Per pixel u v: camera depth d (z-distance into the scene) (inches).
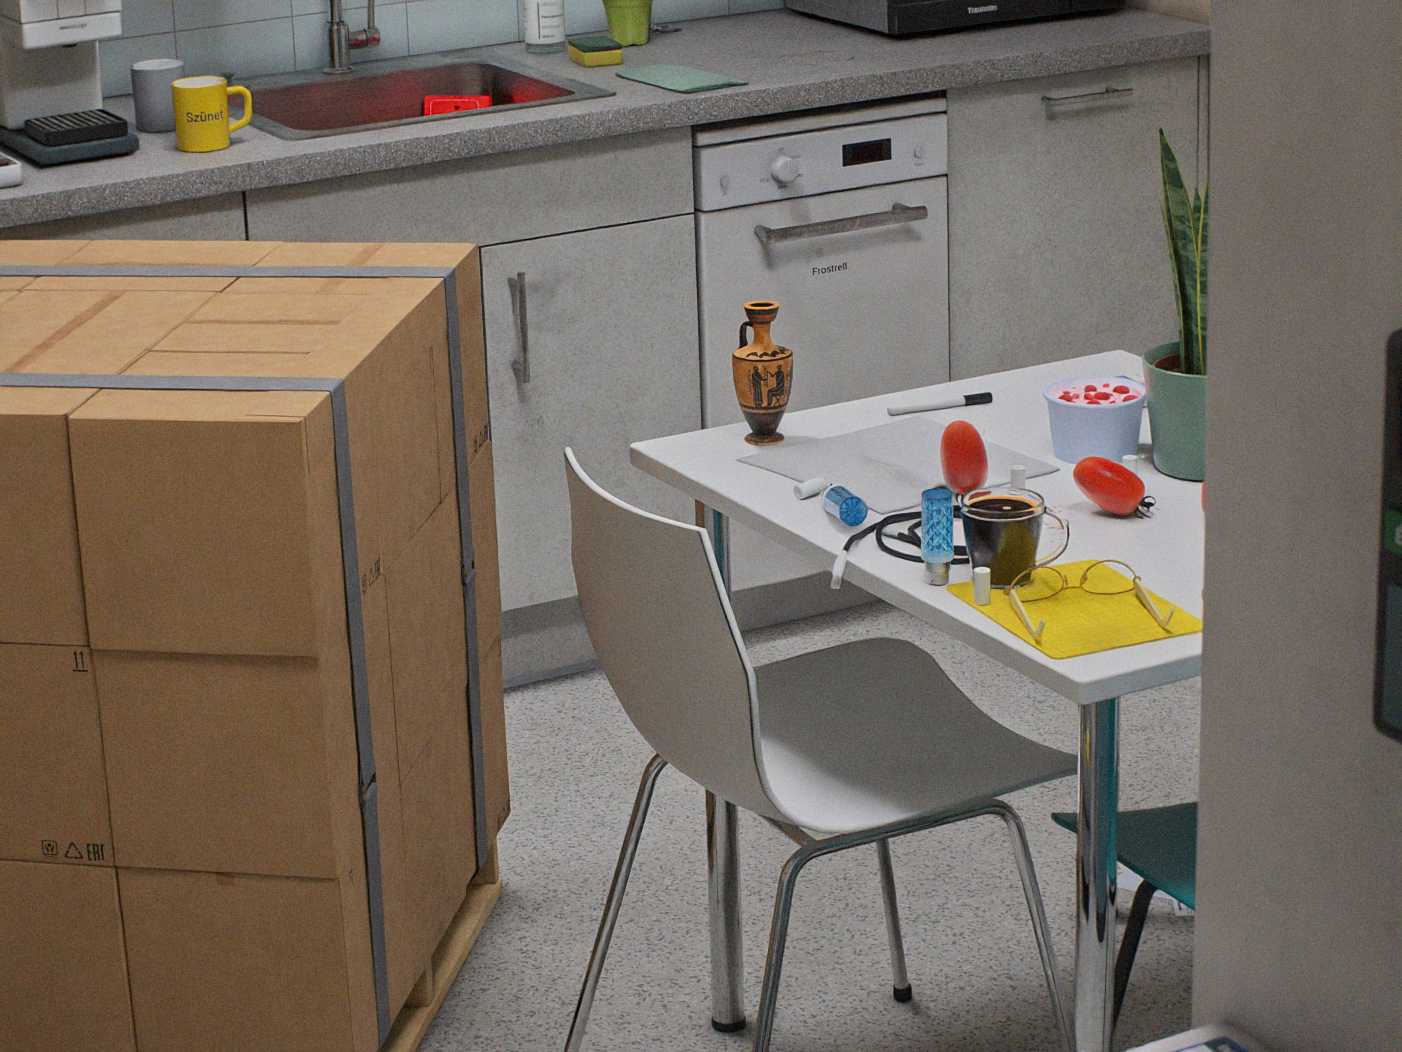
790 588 204.90
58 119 177.94
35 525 132.88
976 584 122.67
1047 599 123.20
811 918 163.93
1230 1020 66.88
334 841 135.19
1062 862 169.24
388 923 143.80
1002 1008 153.59
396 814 144.83
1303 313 60.45
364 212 180.32
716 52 201.02
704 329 192.99
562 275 187.58
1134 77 203.87
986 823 174.44
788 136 191.97
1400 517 56.78
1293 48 59.20
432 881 151.11
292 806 134.91
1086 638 119.05
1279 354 61.35
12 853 138.27
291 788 134.64
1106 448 138.93
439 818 152.15
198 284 151.46
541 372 188.63
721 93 188.02
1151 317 209.70
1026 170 201.68
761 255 193.28
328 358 137.81
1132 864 124.54
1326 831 62.74
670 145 188.75
